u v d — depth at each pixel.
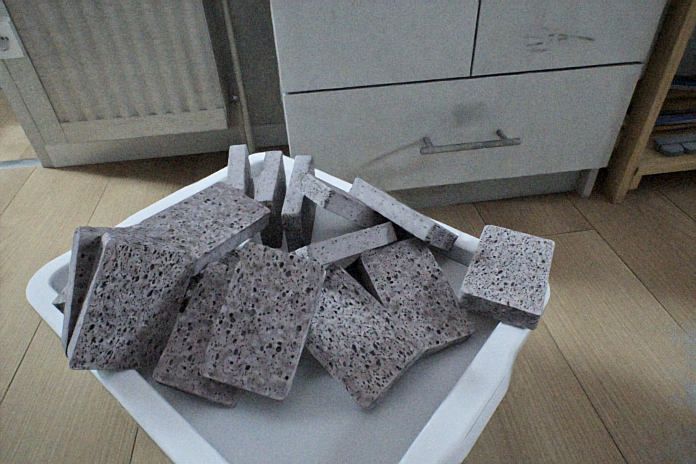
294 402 0.392
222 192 0.488
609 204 0.926
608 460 0.544
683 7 0.709
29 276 0.820
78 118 0.917
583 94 0.777
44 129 1.059
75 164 1.114
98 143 1.090
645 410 0.590
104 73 0.874
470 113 0.770
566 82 0.759
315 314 0.402
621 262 0.798
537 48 0.716
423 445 0.332
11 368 0.671
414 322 0.411
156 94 0.907
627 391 0.611
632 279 0.766
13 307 0.763
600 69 0.753
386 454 0.352
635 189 0.963
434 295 0.431
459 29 0.681
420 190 0.909
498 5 0.668
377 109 0.742
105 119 0.923
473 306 0.417
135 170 1.088
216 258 0.436
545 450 0.555
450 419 0.347
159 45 0.853
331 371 0.378
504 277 0.428
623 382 0.621
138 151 1.116
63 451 0.573
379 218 0.492
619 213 0.903
